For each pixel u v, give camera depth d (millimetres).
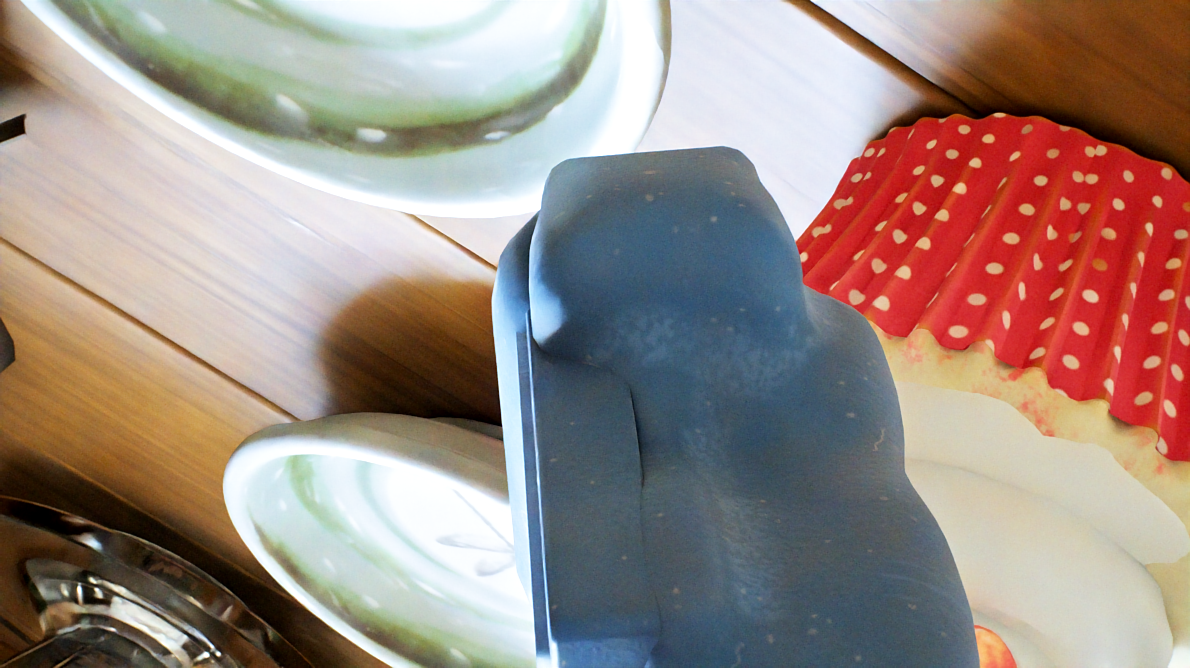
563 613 100
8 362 337
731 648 100
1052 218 217
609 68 225
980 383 203
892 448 116
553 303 118
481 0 241
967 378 203
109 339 390
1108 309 211
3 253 379
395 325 337
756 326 119
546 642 101
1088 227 216
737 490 111
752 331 119
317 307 343
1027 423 203
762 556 105
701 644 100
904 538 106
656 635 100
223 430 402
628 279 117
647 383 117
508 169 246
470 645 394
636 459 111
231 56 261
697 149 126
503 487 315
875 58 234
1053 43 220
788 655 100
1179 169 228
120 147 327
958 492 205
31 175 349
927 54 230
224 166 318
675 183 120
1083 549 205
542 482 110
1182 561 210
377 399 362
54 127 331
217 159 317
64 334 397
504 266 127
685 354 118
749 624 101
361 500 373
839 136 248
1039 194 221
